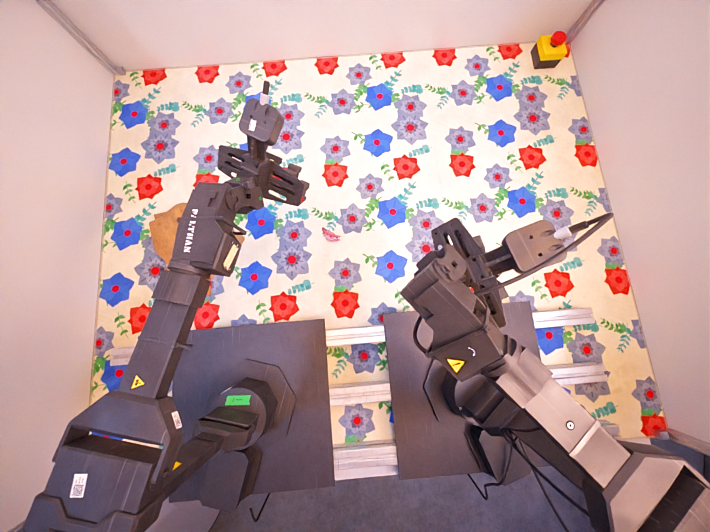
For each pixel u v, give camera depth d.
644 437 0.710
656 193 0.695
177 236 0.333
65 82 0.730
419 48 0.903
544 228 0.290
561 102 0.876
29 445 0.587
